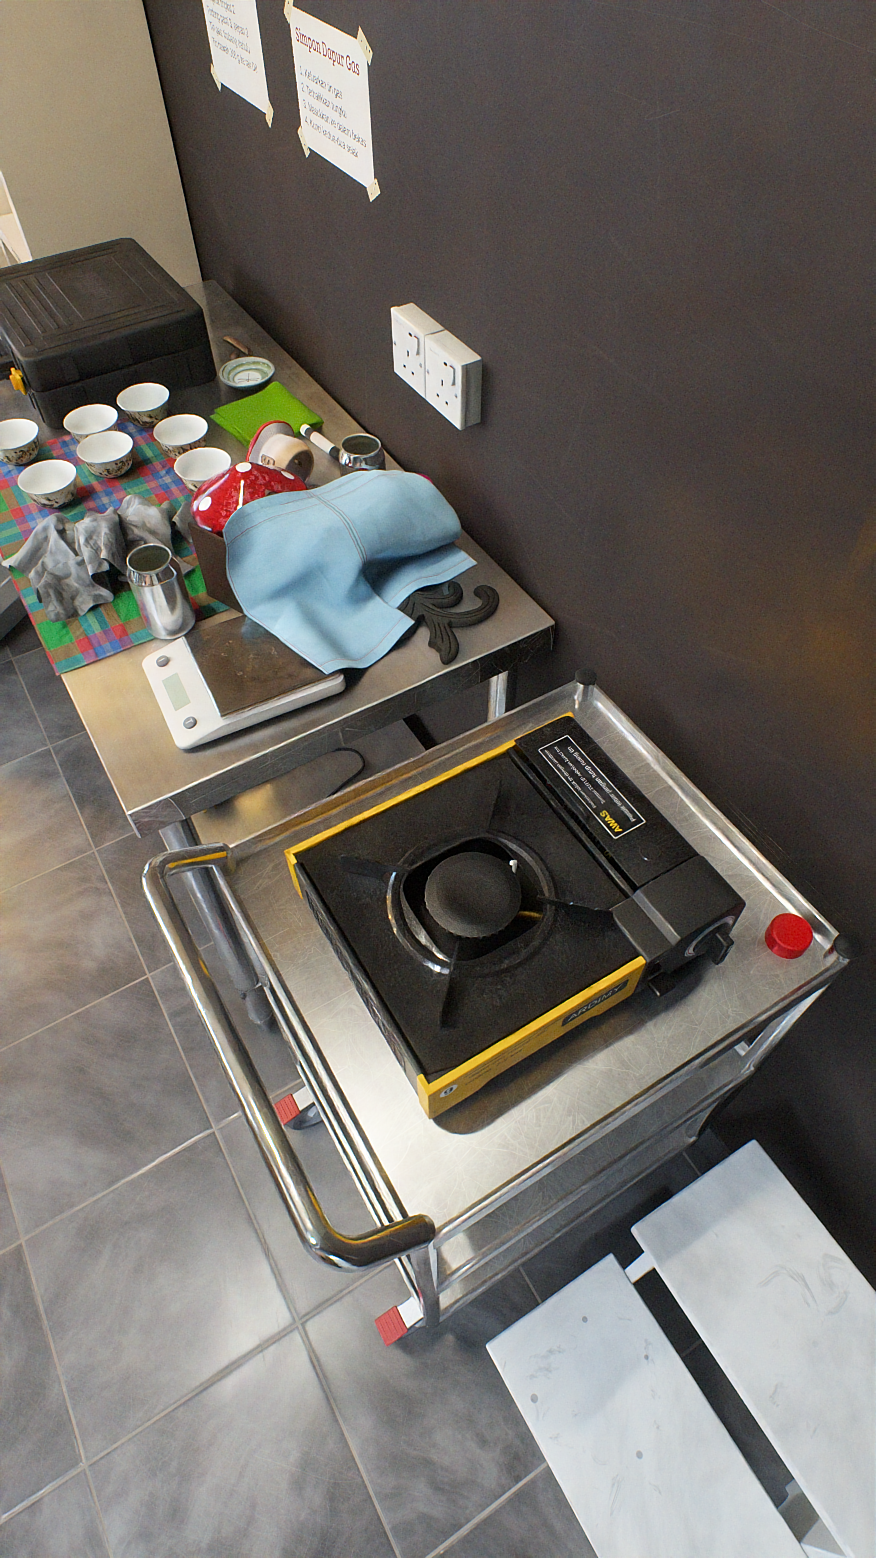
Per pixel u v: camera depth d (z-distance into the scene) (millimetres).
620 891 814
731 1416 1296
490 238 955
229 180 1524
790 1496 1193
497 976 760
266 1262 1426
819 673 805
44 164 1593
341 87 1084
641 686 1072
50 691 2193
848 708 793
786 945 842
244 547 1107
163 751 1043
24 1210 1477
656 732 1087
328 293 1370
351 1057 803
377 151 1077
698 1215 1006
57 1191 1494
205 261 1819
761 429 744
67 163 1610
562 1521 1227
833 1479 862
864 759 802
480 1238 990
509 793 878
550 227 865
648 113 707
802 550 761
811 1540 1008
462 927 778
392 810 864
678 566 915
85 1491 1254
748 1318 944
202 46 1387
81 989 1714
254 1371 1337
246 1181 1500
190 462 1339
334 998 838
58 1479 1263
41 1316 1385
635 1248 1430
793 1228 996
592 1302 1170
